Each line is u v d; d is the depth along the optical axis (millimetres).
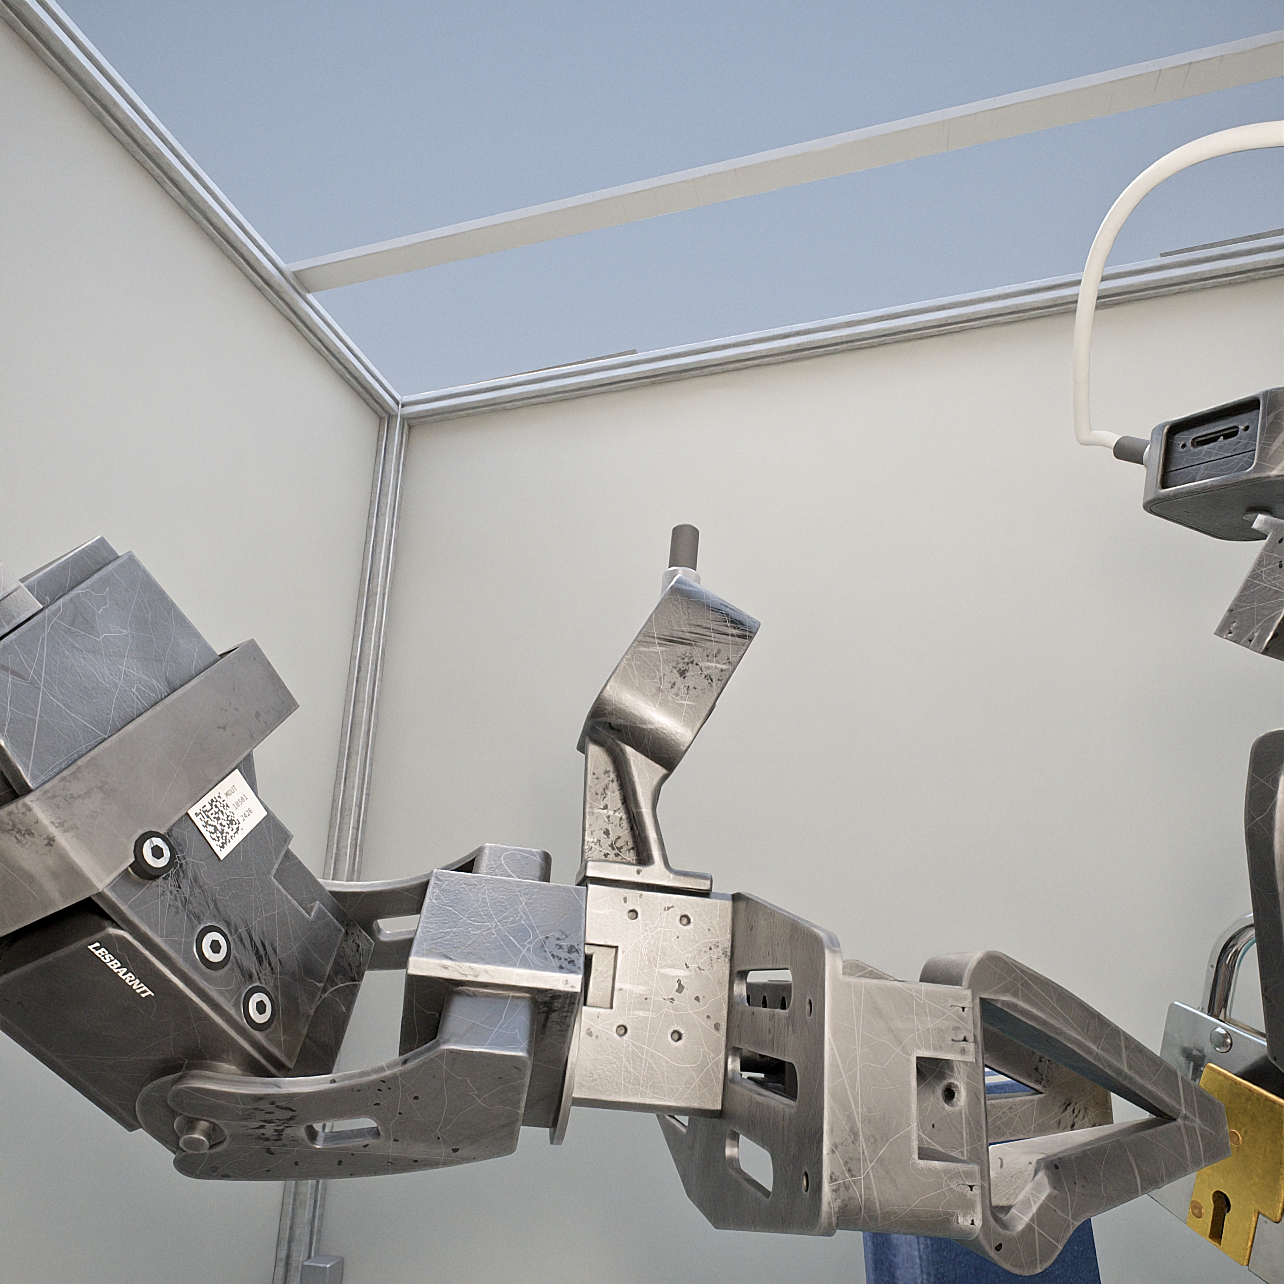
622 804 212
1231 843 771
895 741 880
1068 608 879
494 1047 154
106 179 765
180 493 815
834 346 1048
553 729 987
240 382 912
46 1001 152
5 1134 601
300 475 998
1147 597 862
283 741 925
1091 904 784
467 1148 165
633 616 1009
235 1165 165
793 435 1034
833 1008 132
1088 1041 171
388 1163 166
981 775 847
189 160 827
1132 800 804
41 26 685
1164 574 865
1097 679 848
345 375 1097
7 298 662
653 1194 799
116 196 774
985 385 989
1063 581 890
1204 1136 184
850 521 976
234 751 178
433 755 1017
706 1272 767
